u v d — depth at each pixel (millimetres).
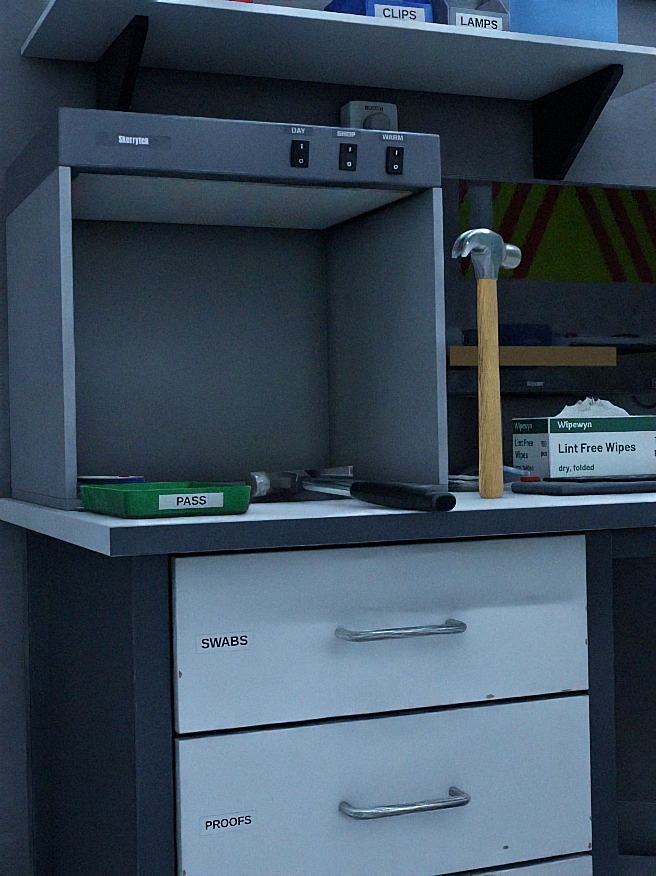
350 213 1881
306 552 1374
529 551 1475
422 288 1747
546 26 2048
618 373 2113
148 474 1943
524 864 1478
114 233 1927
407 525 1384
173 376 1959
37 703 1863
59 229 1532
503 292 2033
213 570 1335
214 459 1982
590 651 1516
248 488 1397
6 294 1933
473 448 2224
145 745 1317
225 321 1990
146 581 1319
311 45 1921
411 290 1777
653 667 2358
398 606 1413
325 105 2127
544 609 1482
